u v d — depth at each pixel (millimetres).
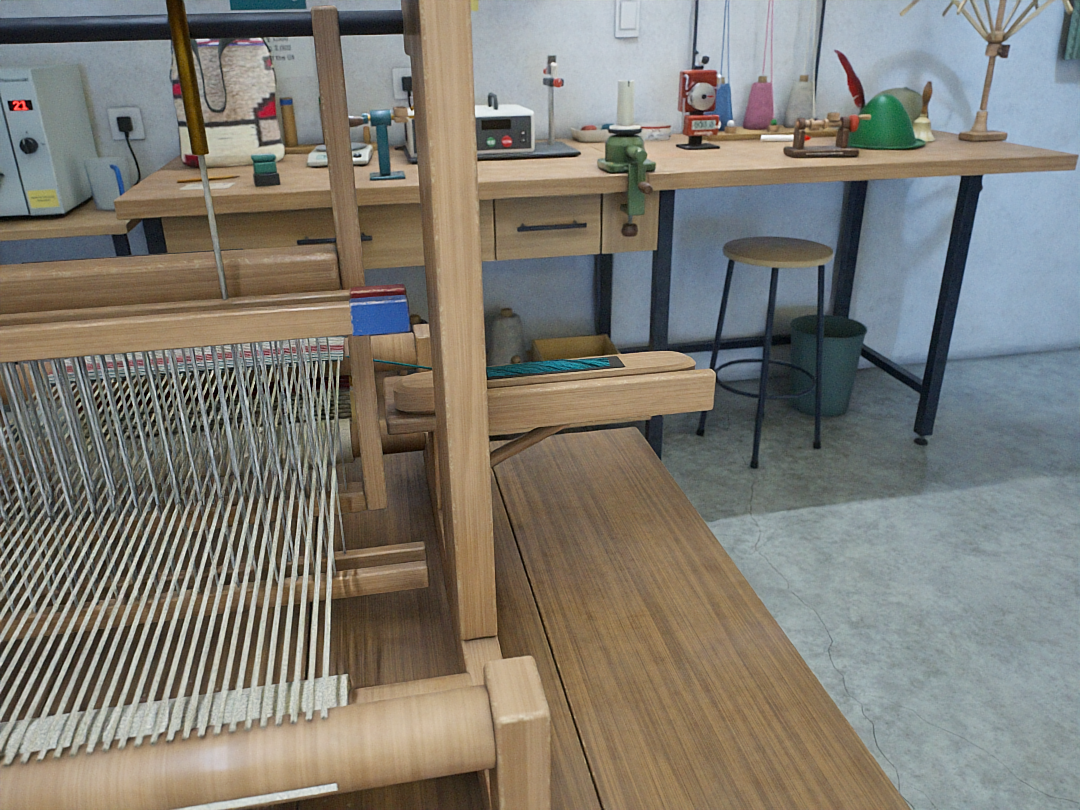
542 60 2443
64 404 496
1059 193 2962
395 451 803
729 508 2211
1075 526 2103
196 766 349
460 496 508
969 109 2765
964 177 2214
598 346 2629
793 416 2724
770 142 2385
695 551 741
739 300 2884
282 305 519
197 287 544
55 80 1959
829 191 2786
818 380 2427
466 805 501
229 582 591
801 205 2787
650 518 792
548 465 891
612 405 666
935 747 1467
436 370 531
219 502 535
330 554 480
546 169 1984
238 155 2109
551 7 2389
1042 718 1523
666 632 642
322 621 660
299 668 395
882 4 2569
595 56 2467
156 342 489
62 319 497
